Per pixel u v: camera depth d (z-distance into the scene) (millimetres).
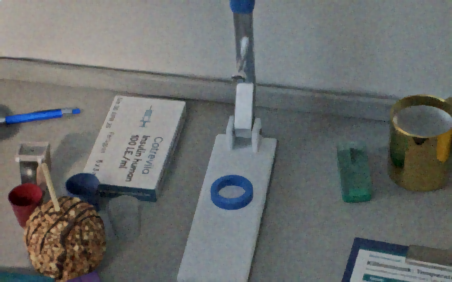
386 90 1477
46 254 1228
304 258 1301
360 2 1391
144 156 1394
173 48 1492
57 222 1229
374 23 1408
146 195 1362
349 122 1477
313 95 1470
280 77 1494
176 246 1316
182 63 1507
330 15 1412
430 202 1367
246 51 1352
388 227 1337
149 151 1401
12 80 1546
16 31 1520
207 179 1378
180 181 1397
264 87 1482
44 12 1489
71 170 1413
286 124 1475
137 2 1451
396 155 1355
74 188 1352
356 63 1456
